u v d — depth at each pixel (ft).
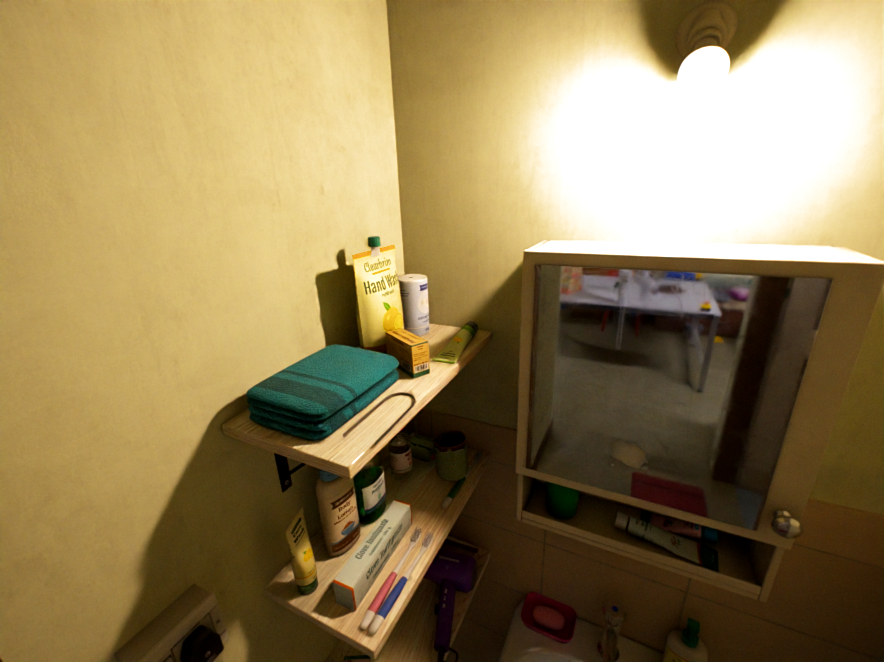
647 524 2.508
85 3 1.204
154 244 1.455
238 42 1.643
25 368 1.185
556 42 2.118
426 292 2.687
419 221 2.818
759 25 1.763
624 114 2.086
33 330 1.190
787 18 1.718
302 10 1.904
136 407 1.468
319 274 2.220
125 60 1.310
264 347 1.948
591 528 2.602
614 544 2.449
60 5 1.156
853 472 2.137
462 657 4.202
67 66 1.186
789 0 1.699
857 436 2.079
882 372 1.952
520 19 2.158
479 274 2.742
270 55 1.782
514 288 2.661
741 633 2.701
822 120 1.769
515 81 2.265
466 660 4.187
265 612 2.169
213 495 1.797
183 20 1.450
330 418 1.667
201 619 1.665
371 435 1.655
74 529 1.343
